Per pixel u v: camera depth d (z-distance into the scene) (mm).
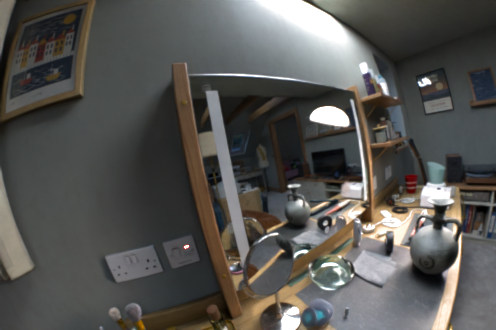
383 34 891
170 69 380
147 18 339
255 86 413
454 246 207
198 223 412
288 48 560
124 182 336
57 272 233
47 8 174
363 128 653
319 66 636
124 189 336
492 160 574
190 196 405
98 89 301
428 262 249
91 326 249
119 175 331
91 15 251
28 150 215
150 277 349
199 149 343
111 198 321
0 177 150
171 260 369
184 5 384
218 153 369
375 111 888
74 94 260
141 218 351
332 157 542
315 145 504
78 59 253
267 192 423
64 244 255
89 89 290
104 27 286
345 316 283
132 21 321
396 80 1298
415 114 1328
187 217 400
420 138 1335
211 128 363
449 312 134
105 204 314
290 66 558
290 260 354
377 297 298
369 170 667
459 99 803
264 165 420
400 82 1382
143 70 349
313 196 497
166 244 366
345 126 589
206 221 346
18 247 164
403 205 712
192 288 395
